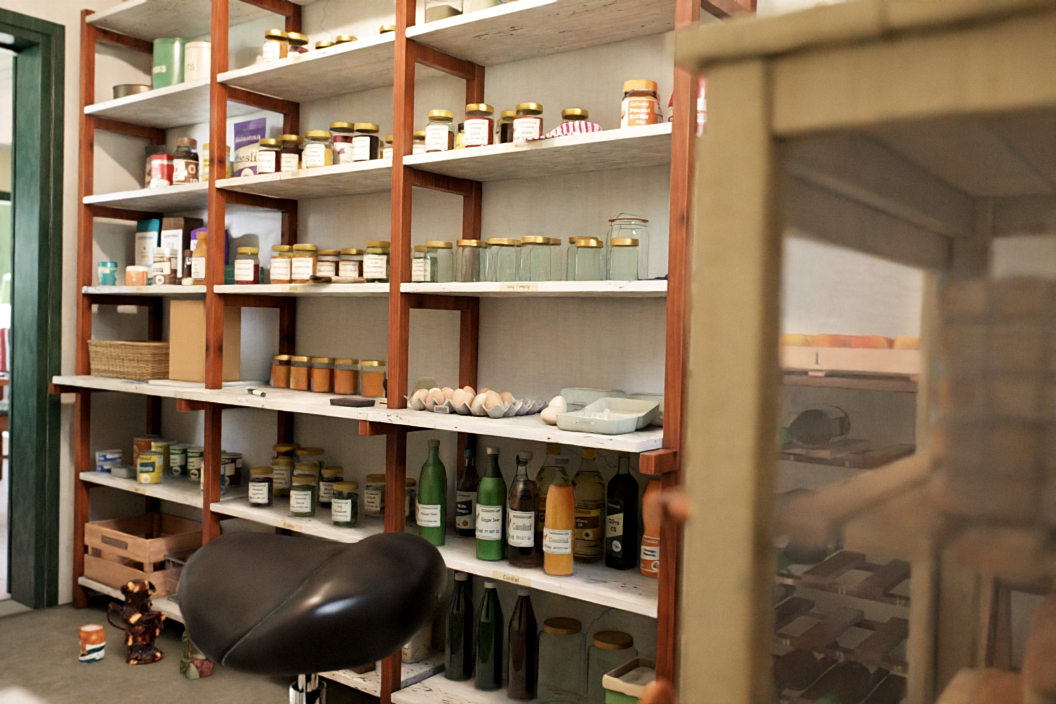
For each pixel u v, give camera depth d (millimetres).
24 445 3338
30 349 3306
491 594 2559
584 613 2372
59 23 3289
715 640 546
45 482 3317
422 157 2266
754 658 542
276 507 2777
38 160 3261
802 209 688
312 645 1401
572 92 2386
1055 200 1007
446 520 2661
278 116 3116
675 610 1858
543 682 2453
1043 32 446
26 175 3317
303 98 2963
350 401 2347
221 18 2786
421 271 2547
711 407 547
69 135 3347
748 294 532
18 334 3362
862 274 1941
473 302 2547
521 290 2081
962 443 546
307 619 1400
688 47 541
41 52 3251
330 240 2959
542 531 2282
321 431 2990
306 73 2662
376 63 2540
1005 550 479
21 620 3187
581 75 2369
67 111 3338
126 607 2820
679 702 596
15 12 3168
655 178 2240
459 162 2251
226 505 2787
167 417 3533
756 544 538
